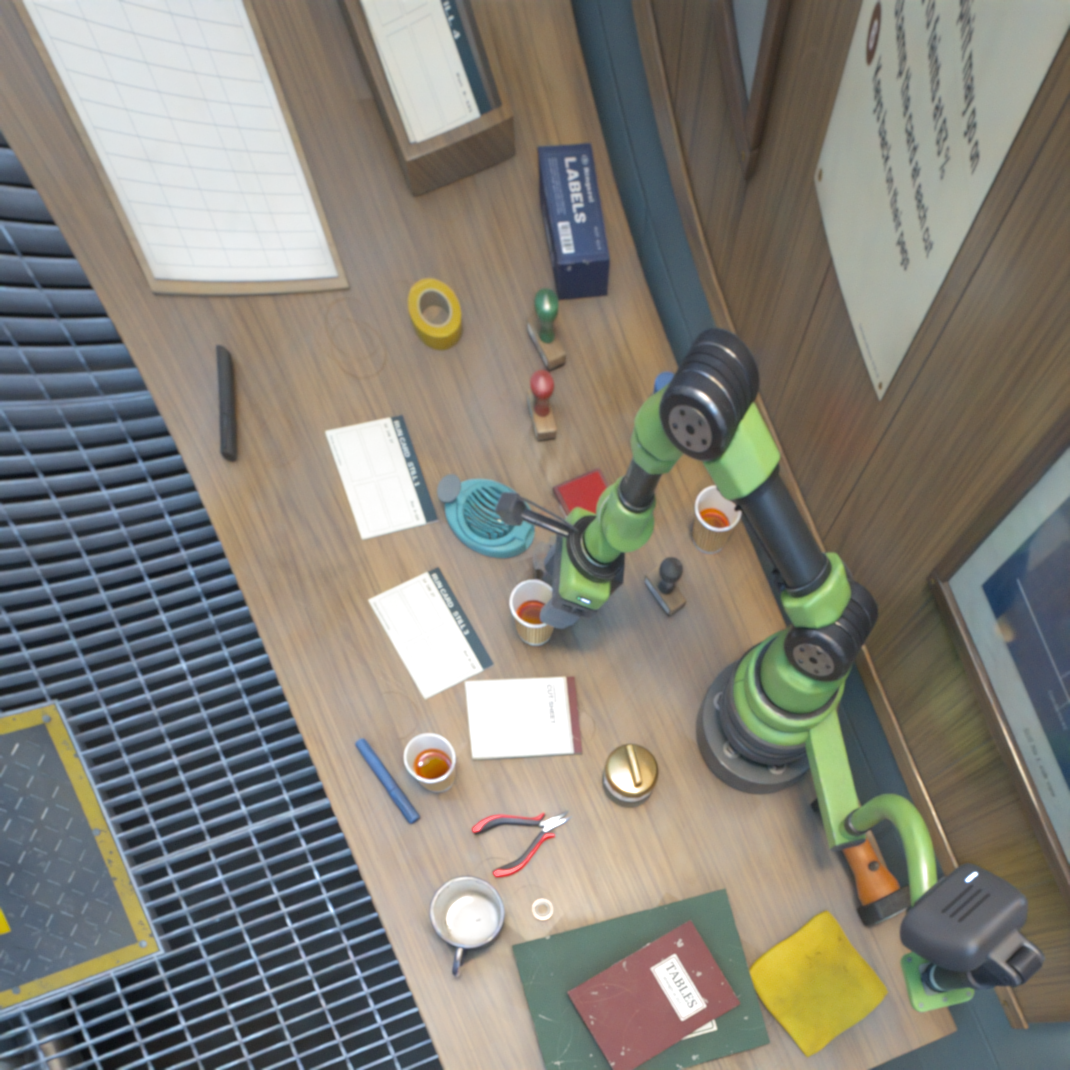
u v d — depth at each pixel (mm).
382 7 1098
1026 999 939
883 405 781
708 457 671
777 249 855
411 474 1080
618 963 1020
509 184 1123
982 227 641
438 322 1100
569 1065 1025
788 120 804
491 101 1115
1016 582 705
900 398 757
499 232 1118
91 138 1057
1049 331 609
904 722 949
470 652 1074
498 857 1062
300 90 1096
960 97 644
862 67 718
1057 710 718
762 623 1128
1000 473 682
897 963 1119
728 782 1095
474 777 1065
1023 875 855
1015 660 741
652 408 680
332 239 1086
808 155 788
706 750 1076
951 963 651
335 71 1102
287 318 1076
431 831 1054
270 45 1094
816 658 831
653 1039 1018
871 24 707
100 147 1058
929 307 695
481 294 1110
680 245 1071
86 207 1057
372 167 1102
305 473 1065
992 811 862
